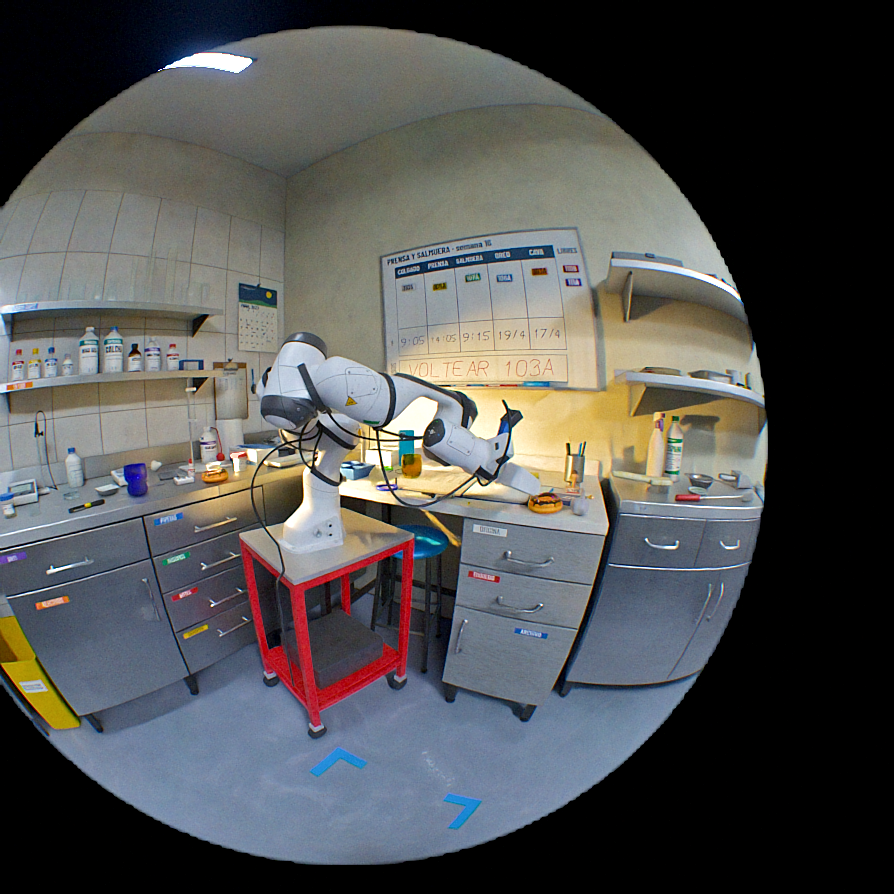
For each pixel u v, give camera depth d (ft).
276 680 3.867
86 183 2.840
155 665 2.932
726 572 1.368
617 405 3.372
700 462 2.543
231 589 3.892
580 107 1.757
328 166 5.559
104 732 2.107
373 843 1.190
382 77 2.814
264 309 6.395
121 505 2.858
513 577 2.715
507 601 2.762
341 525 3.339
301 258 6.363
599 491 2.971
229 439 5.381
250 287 6.051
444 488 3.479
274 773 2.303
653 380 2.305
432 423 2.405
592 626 2.626
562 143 2.706
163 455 4.969
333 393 2.066
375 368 5.658
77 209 2.946
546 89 1.779
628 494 2.550
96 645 2.376
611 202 2.646
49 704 1.655
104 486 3.322
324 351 2.304
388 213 4.985
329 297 6.054
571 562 2.357
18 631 2.239
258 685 3.837
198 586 3.508
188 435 5.389
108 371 3.769
